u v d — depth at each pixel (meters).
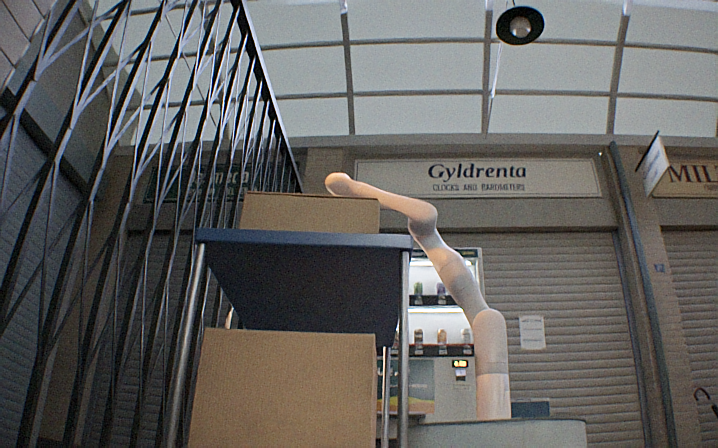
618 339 4.064
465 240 4.687
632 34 4.417
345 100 5.089
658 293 4.021
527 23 3.162
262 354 1.078
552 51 4.629
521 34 3.201
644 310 3.966
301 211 1.262
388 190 4.953
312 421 1.002
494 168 4.968
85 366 1.176
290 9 4.572
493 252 4.595
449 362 3.273
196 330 1.919
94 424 4.101
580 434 1.071
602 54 4.582
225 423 1.007
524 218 4.649
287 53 4.878
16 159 3.759
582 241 4.556
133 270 1.489
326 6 4.534
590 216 4.591
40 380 0.997
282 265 1.236
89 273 1.255
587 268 4.421
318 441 0.981
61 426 3.912
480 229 4.687
